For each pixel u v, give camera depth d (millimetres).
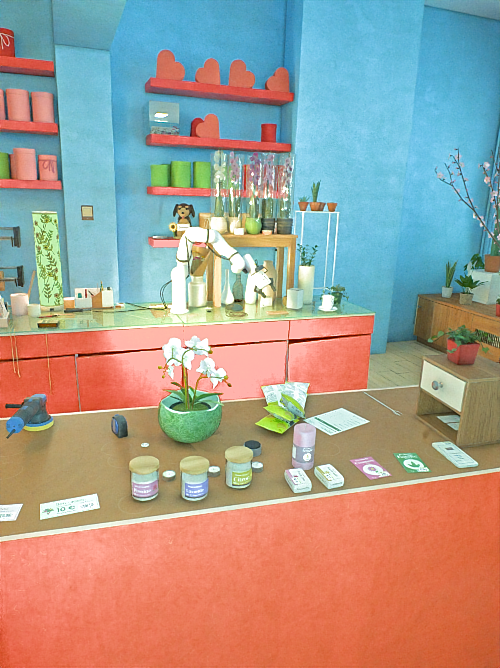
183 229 4625
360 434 1782
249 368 3397
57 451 1596
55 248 3224
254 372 3419
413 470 1551
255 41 4656
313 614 1521
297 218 4883
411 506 1506
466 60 5471
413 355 5670
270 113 4889
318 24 4442
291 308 3592
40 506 1316
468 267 5469
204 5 4423
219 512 1325
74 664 1336
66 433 1715
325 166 4836
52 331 2901
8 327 2934
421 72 5324
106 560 1273
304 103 4595
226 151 4843
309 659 1571
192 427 1604
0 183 4032
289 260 3701
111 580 1293
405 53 4801
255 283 3239
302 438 1506
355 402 2059
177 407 1708
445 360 1821
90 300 3400
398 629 1645
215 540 1347
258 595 1441
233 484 1416
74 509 1309
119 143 4494
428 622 1676
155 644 1390
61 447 1621
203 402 1757
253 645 1490
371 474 1520
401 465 1583
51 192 4412
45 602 1259
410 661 1707
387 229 5271
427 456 1644
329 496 1410
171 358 1672
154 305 3624
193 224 4927
